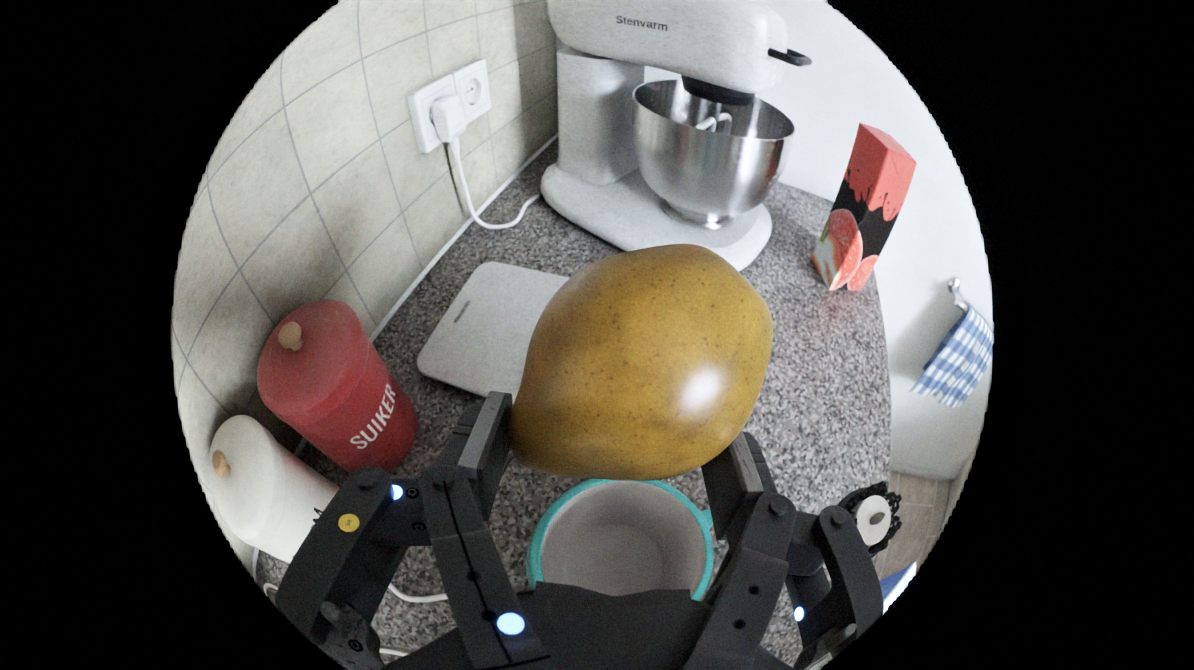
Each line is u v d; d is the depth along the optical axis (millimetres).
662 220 505
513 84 535
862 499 199
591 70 431
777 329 440
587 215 521
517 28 474
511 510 324
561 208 545
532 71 568
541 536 213
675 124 363
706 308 87
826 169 588
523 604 62
